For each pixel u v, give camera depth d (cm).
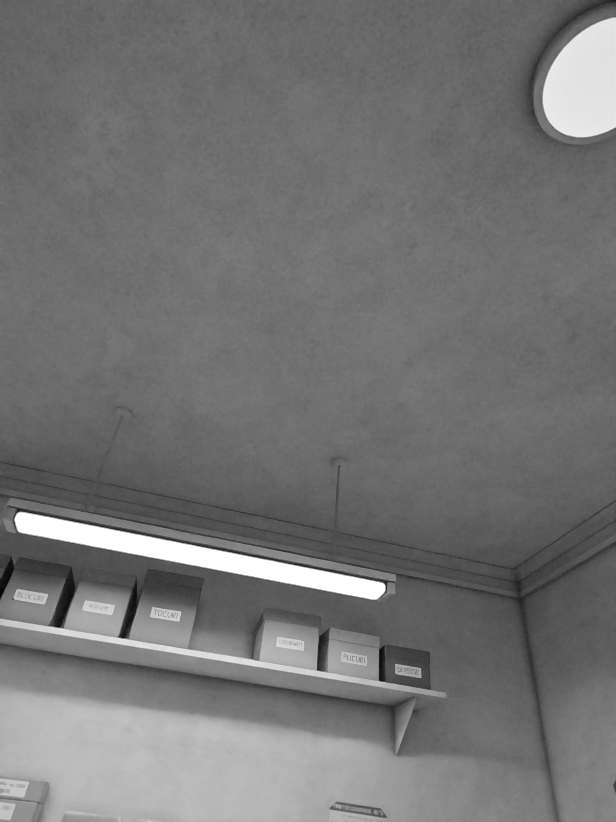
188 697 194.7
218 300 148.0
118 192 125.8
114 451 210.5
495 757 210.8
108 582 188.5
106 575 189.8
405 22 95.9
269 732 195.0
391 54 99.8
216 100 108.5
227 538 233.2
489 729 216.5
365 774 195.3
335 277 138.9
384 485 212.9
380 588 172.2
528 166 113.3
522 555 248.6
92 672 191.4
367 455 198.2
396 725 205.8
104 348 166.4
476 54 98.7
